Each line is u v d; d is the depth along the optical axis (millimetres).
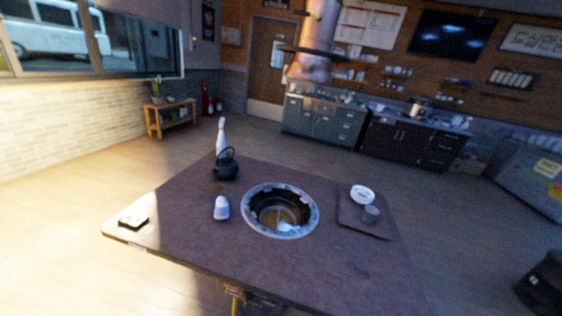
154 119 3024
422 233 2028
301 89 3902
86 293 1086
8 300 1004
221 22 4007
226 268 642
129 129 2667
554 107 3307
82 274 1165
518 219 2618
